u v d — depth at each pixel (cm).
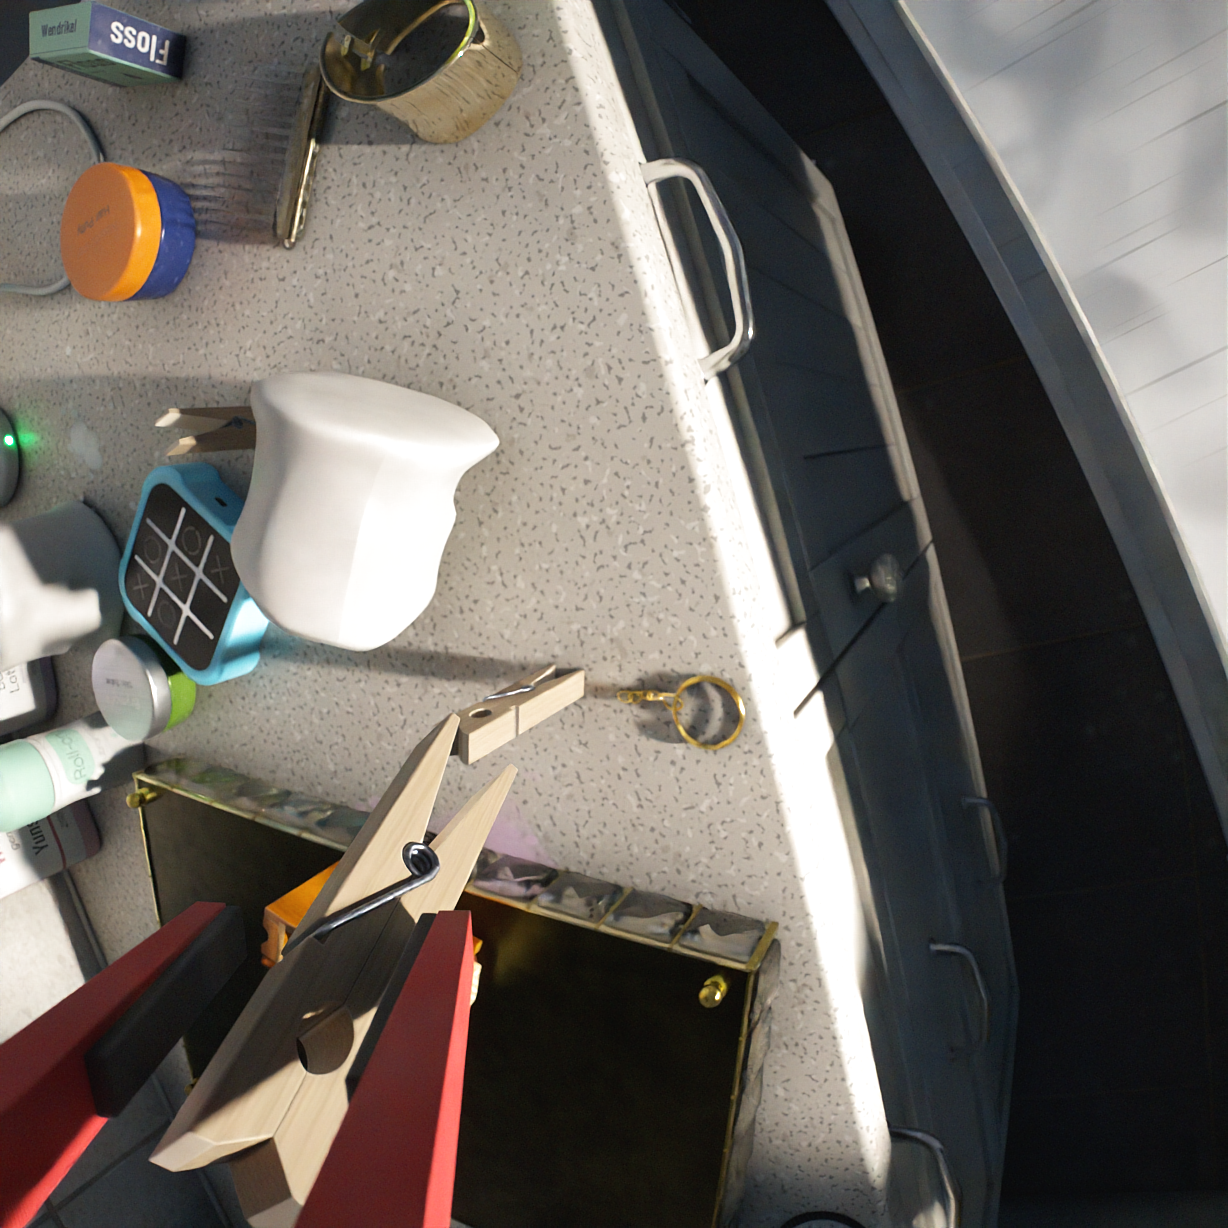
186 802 39.0
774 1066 32.4
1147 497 81.8
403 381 32.6
